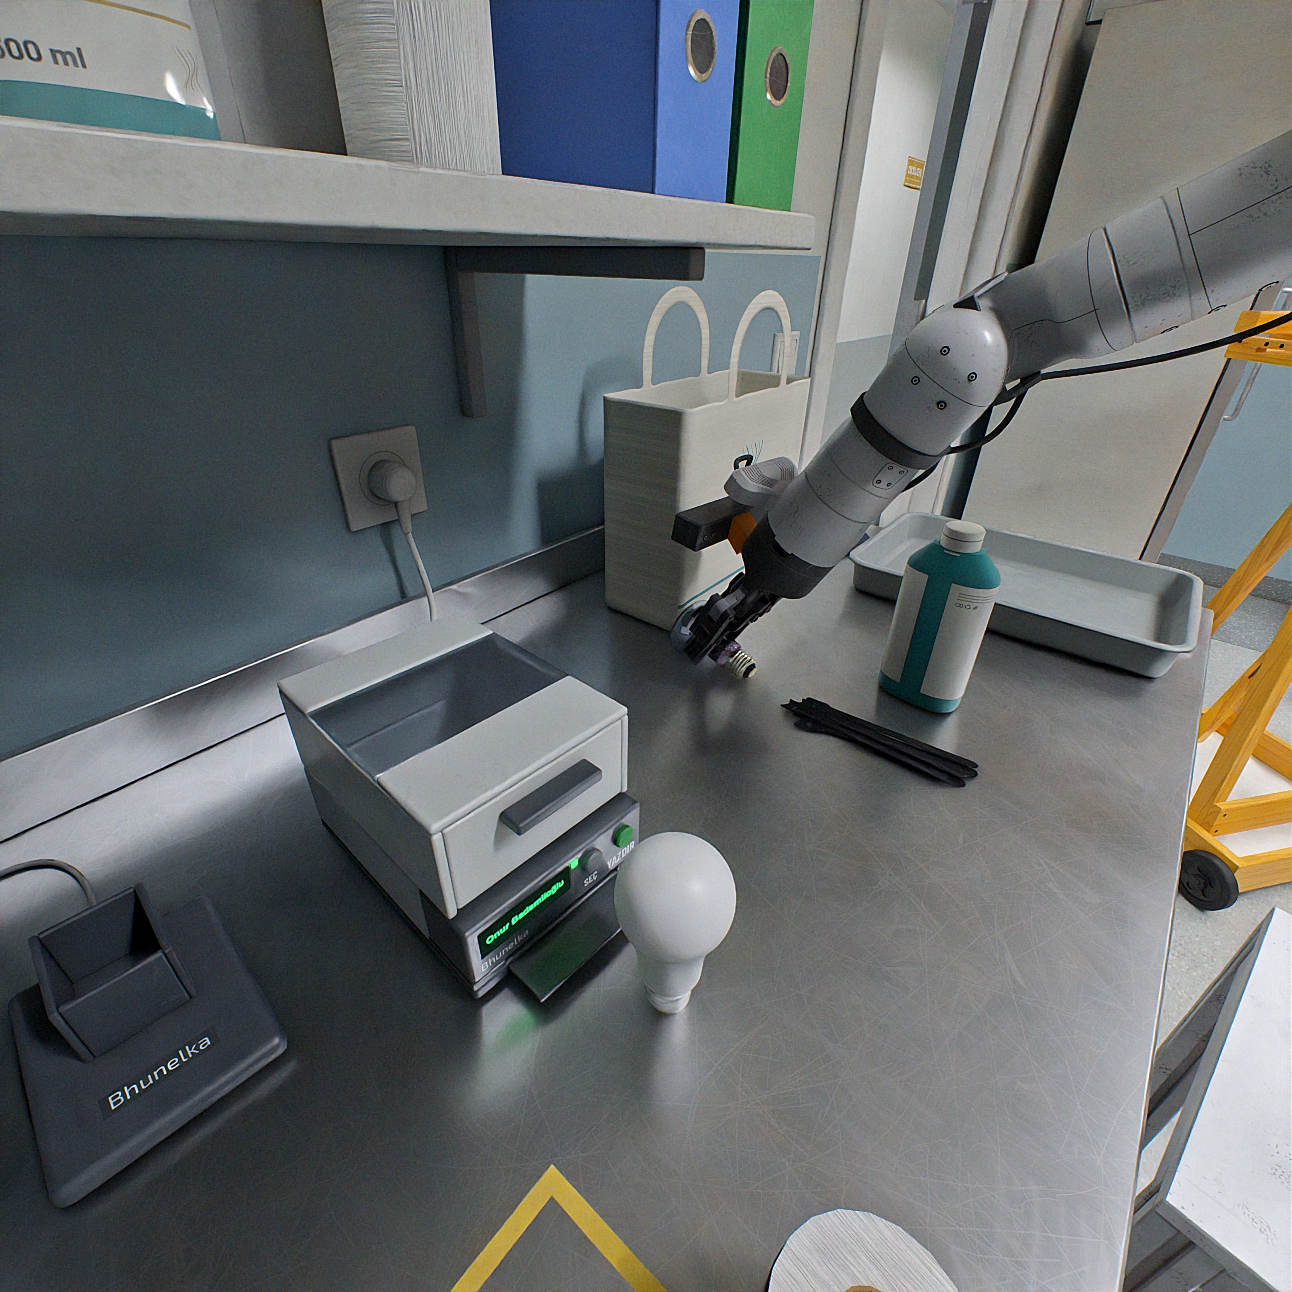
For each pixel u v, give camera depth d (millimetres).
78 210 178
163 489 480
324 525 584
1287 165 306
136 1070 315
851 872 446
